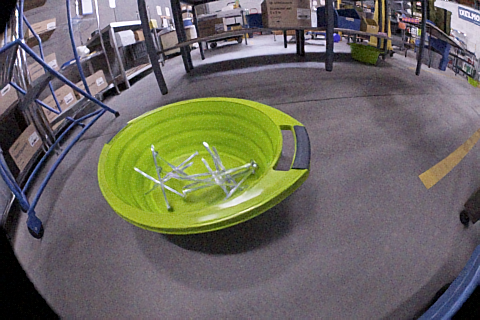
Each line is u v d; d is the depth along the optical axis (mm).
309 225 247
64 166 431
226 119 373
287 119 266
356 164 339
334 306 113
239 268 196
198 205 299
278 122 261
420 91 649
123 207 145
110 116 862
